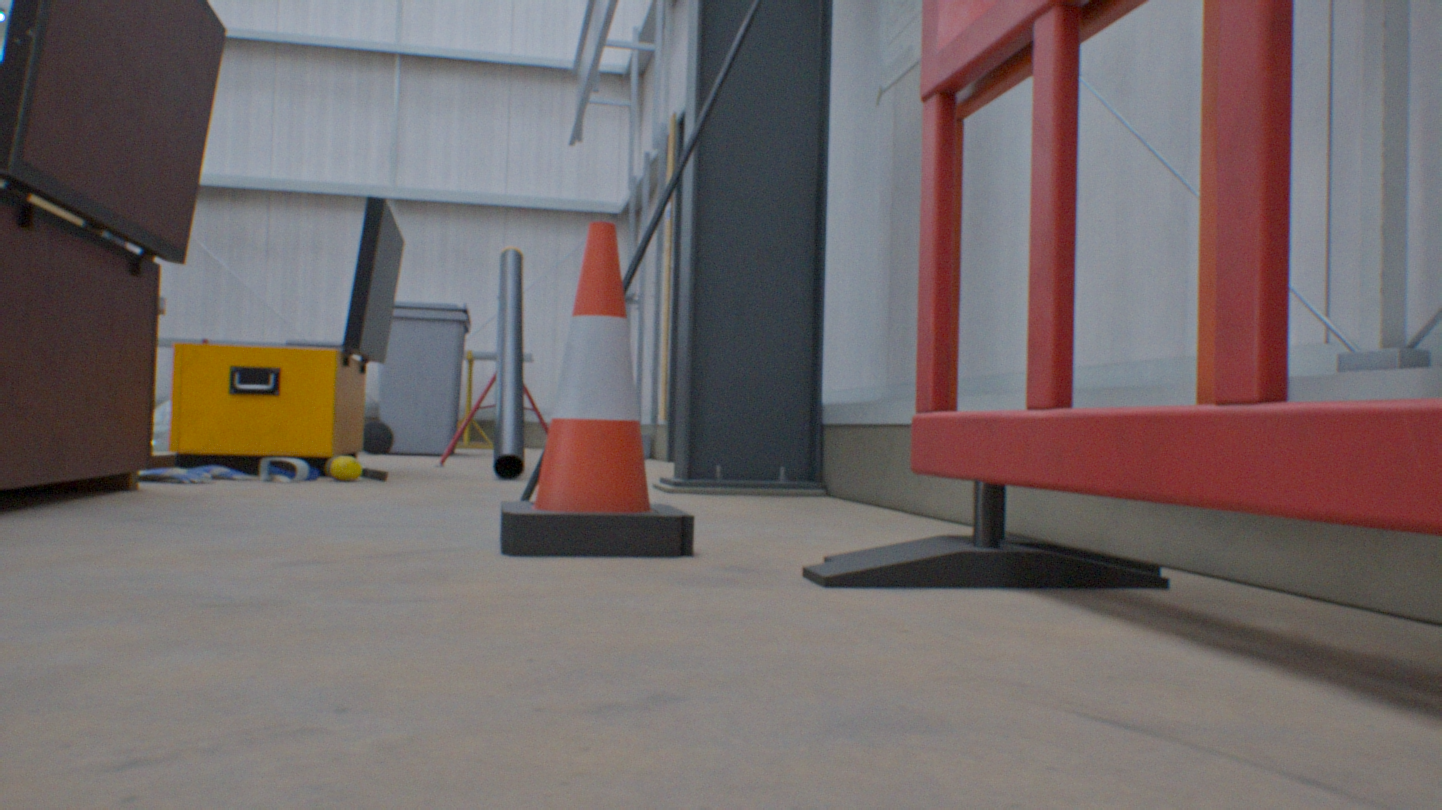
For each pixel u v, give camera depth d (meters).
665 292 7.160
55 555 1.578
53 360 2.372
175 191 2.926
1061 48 1.401
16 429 2.199
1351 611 1.414
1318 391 1.507
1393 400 0.862
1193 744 0.761
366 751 0.688
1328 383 1.490
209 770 0.642
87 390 2.578
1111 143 2.420
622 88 10.445
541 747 0.708
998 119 2.973
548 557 1.734
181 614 1.141
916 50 3.574
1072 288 1.395
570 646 1.036
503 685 0.873
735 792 0.631
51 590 1.269
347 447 4.240
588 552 1.754
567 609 1.246
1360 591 1.428
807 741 0.740
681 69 8.268
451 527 2.185
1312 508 0.932
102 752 0.669
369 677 0.886
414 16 10.084
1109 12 1.427
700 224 3.768
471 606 1.246
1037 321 1.423
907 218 3.606
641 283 8.246
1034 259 1.436
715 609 1.277
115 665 0.901
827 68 3.775
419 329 6.748
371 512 2.485
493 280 10.167
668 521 1.780
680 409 3.741
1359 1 1.733
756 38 3.822
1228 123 1.064
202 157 3.120
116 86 2.405
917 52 3.565
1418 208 1.607
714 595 1.386
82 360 2.540
